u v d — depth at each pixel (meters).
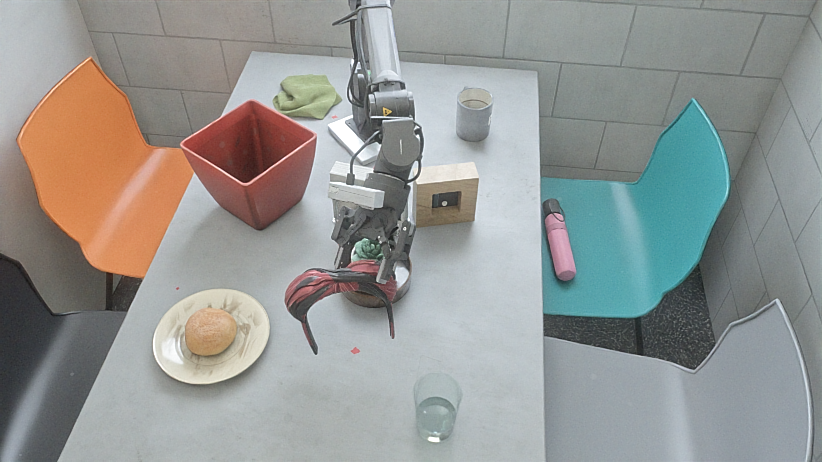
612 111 1.969
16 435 1.410
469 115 1.553
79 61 1.938
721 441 1.344
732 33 1.759
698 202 1.580
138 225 1.833
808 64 1.688
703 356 2.101
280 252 1.379
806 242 1.625
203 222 1.433
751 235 1.940
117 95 1.841
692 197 1.616
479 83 1.767
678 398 1.475
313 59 1.834
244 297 1.279
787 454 1.106
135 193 1.896
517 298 1.307
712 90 1.884
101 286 2.169
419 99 1.720
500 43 1.854
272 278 1.335
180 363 1.193
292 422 1.132
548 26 1.802
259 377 1.188
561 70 1.892
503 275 1.344
